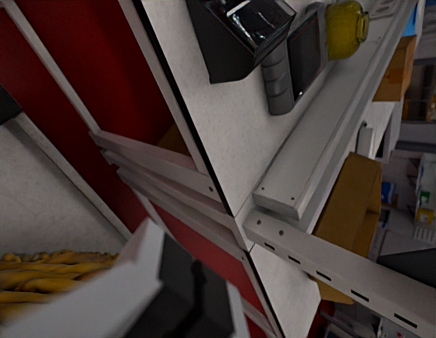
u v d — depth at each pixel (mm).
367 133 915
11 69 807
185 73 298
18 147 228
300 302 748
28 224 243
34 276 205
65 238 270
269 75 396
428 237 4750
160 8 261
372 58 599
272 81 402
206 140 343
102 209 282
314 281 751
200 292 51
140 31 285
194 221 644
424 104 5933
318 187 481
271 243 398
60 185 258
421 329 260
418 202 4692
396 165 4836
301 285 730
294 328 743
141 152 601
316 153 448
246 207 445
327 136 467
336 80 596
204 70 320
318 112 535
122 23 1046
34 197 243
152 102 1209
